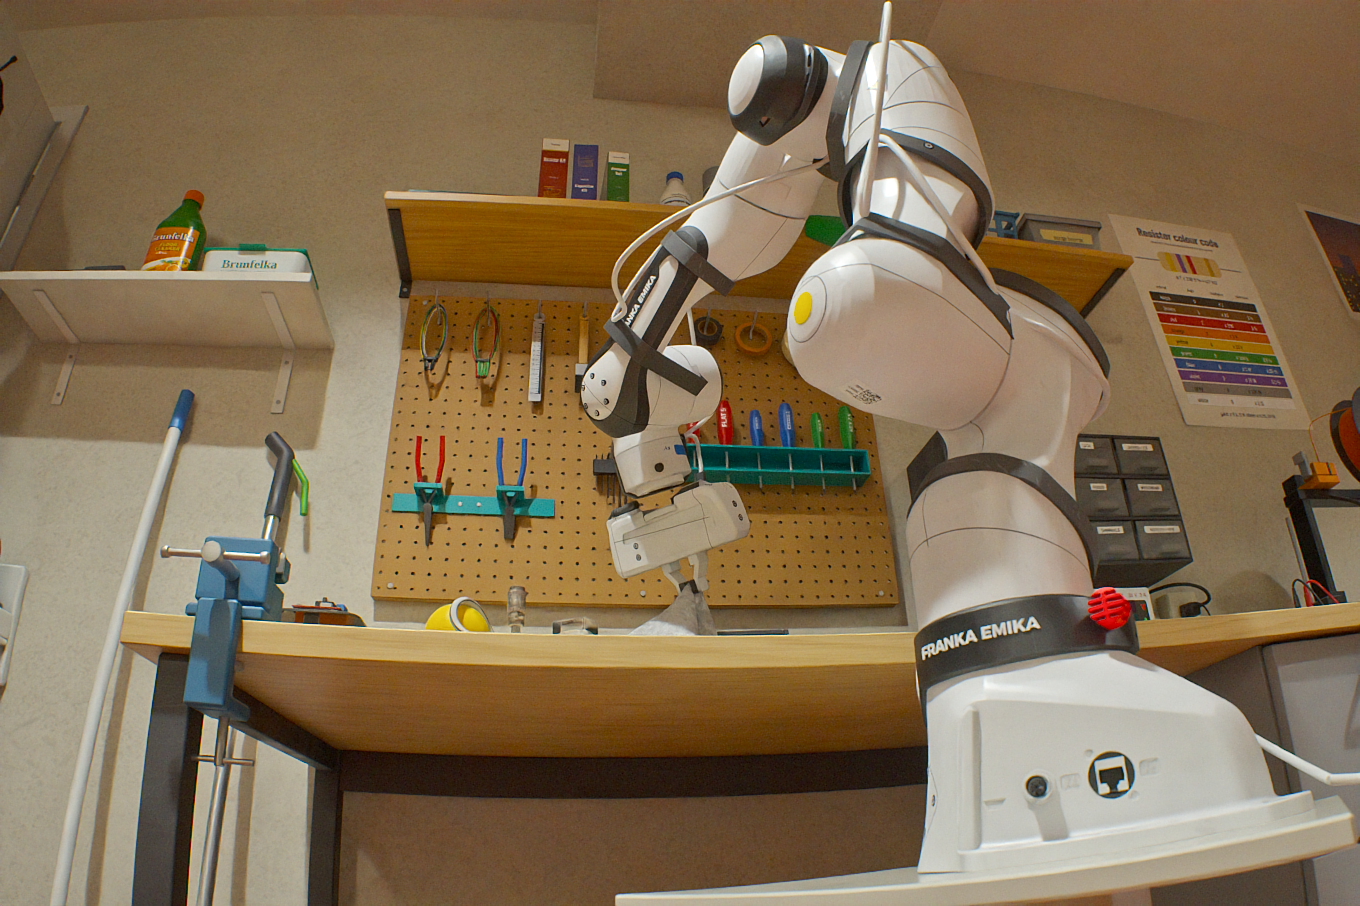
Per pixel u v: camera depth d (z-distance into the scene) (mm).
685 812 1211
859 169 646
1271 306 1939
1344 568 1597
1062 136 2094
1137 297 1856
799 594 1373
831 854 1209
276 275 1304
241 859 1072
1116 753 385
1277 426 1750
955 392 543
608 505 1397
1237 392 1774
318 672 682
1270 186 2194
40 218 1518
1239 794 347
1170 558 1419
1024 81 2183
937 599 489
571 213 1439
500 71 1881
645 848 1178
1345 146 2321
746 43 1760
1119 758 384
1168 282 1900
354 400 1442
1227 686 842
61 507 1260
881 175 618
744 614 1371
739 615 1369
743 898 366
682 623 975
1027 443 517
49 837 1021
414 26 1923
